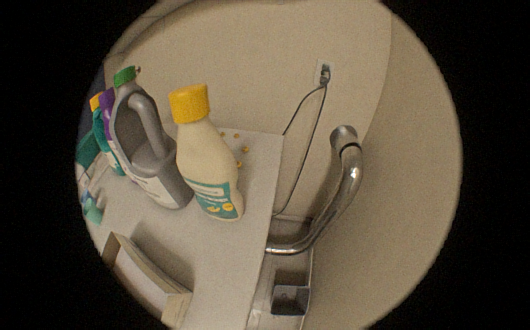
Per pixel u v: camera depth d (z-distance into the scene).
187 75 0.484
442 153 0.109
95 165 0.239
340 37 0.294
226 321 0.082
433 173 0.140
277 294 0.673
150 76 0.473
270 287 0.722
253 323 0.443
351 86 0.416
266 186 0.290
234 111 0.594
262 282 0.754
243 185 0.287
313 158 0.694
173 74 0.477
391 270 0.170
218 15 0.282
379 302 0.117
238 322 0.084
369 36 0.241
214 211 0.193
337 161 0.675
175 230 0.189
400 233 0.212
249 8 0.263
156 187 0.163
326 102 0.490
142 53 0.349
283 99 0.521
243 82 0.495
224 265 0.161
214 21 0.302
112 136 0.095
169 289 0.075
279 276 0.800
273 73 0.454
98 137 0.139
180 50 0.389
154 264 0.119
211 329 0.061
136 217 0.179
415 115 0.209
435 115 0.122
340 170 0.712
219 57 0.425
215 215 0.205
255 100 0.544
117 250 0.083
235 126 0.649
